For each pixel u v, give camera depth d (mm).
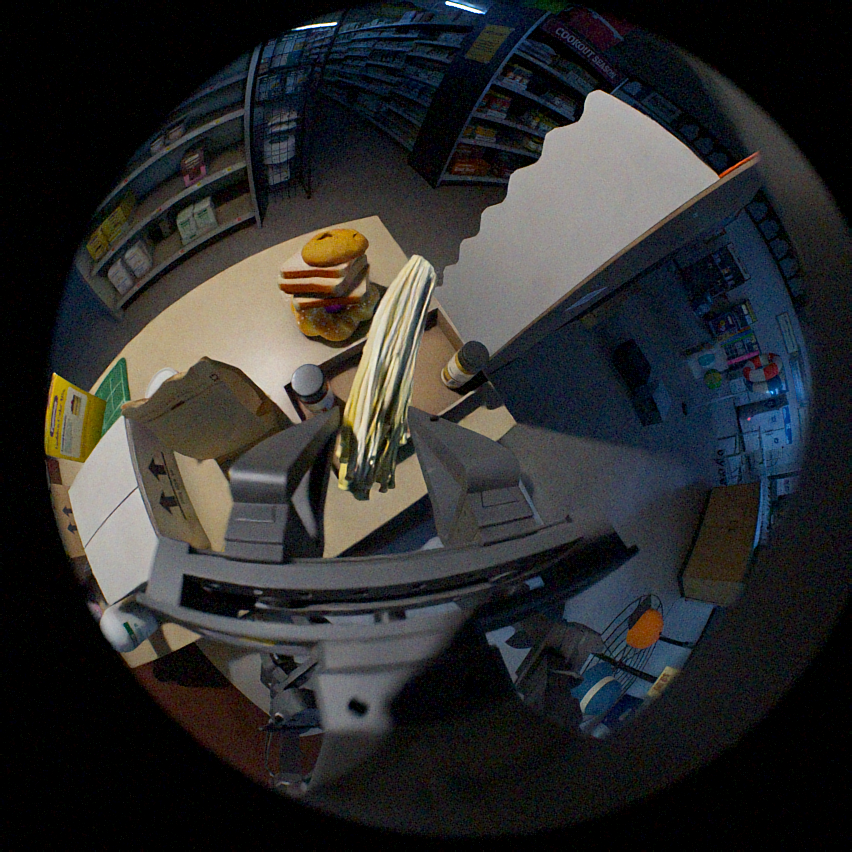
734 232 2763
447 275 661
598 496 1569
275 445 71
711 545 1844
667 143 132
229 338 308
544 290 463
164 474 188
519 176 338
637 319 2393
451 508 107
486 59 475
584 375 1741
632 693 1409
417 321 139
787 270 1948
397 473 390
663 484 1981
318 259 263
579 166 255
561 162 269
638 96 1763
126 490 106
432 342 457
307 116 1272
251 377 319
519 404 1447
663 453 2065
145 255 398
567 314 726
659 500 1910
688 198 172
